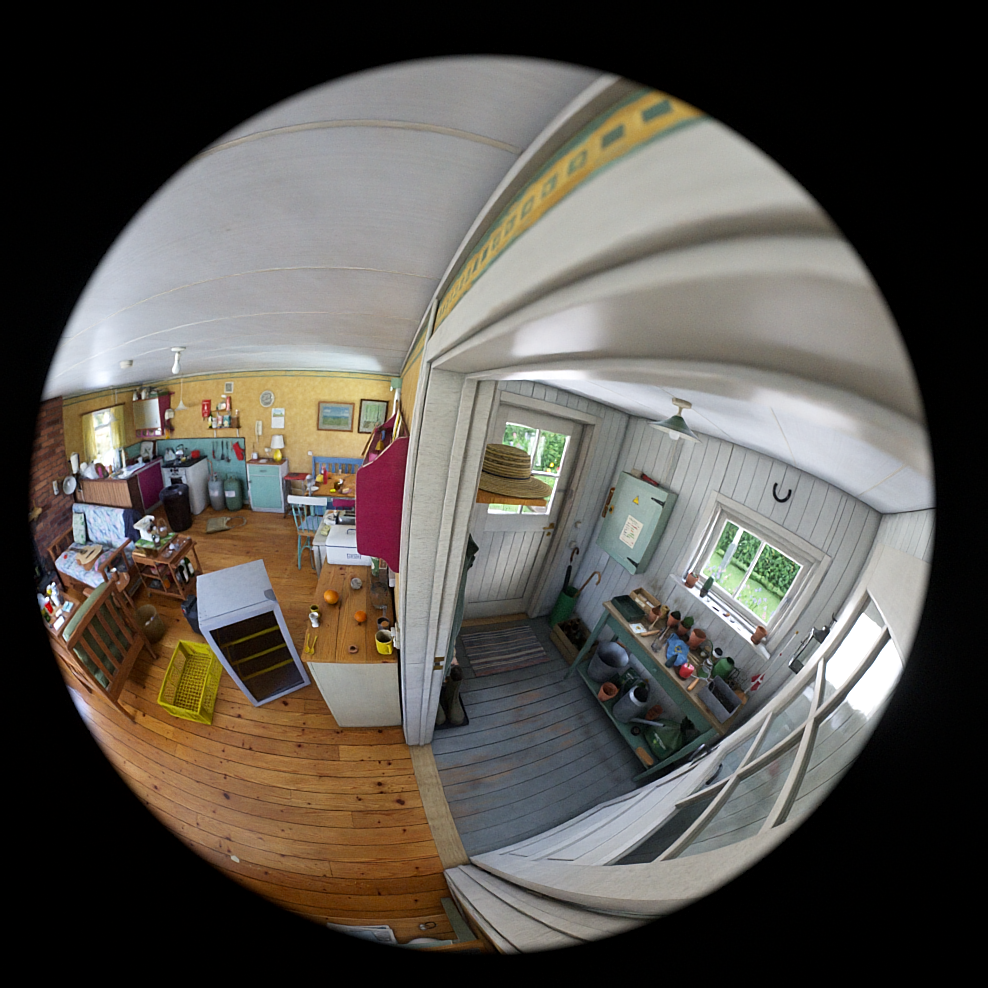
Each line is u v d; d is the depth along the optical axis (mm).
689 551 1416
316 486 2770
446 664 1113
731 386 88
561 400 1716
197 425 2533
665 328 84
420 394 515
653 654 1169
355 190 144
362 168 107
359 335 1056
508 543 2197
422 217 220
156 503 2289
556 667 2006
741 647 938
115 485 965
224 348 1012
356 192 148
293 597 2082
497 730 1407
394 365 2399
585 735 1380
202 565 1900
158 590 1208
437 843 606
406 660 810
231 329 662
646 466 1805
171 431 2317
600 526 2261
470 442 579
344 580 1384
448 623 787
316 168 86
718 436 1170
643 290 62
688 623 1255
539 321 129
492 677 1844
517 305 136
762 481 958
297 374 2943
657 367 125
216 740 645
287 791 622
